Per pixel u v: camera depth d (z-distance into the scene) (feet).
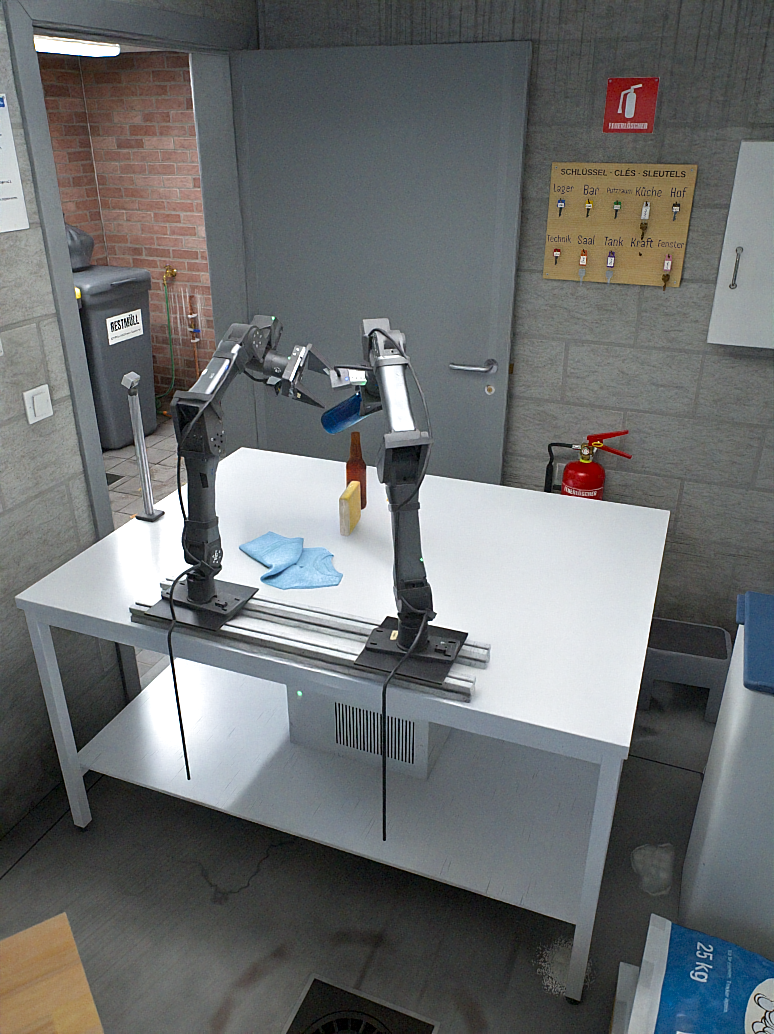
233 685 8.293
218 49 8.638
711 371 8.764
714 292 8.435
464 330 9.103
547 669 5.554
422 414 9.712
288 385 6.045
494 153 8.224
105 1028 5.897
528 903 5.971
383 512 7.788
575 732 4.980
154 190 17.422
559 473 9.910
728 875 5.654
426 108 8.269
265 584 6.581
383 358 5.295
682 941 5.409
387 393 5.225
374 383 5.736
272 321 6.084
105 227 18.282
